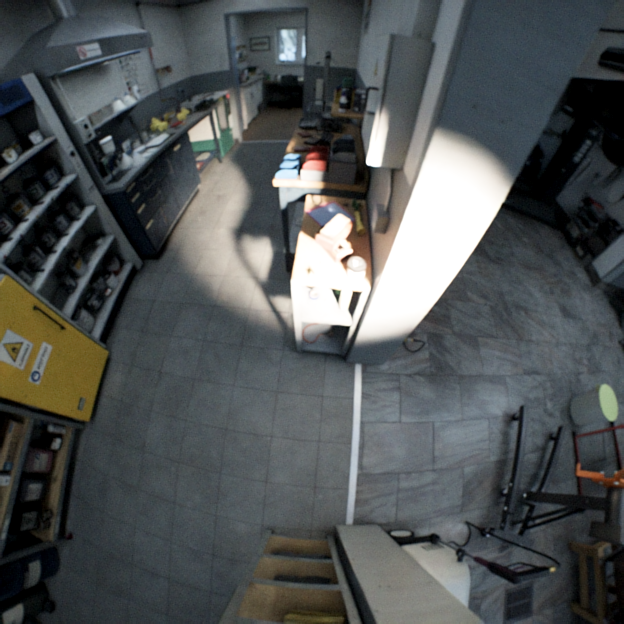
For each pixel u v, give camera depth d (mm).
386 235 907
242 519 1187
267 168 2963
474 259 2314
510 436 1448
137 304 1893
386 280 919
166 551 994
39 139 726
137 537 1004
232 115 2979
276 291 2000
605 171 1999
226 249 2211
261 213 2473
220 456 1383
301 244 1147
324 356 1754
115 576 814
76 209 1238
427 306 1043
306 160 1303
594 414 1228
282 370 1692
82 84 982
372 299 1051
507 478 1285
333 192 1393
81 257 1476
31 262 966
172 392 1561
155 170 1704
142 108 1764
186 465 1326
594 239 2459
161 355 1688
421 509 1236
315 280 1048
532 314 2015
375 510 1247
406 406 1592
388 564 648
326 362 1733
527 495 1077
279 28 3156
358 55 2081
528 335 1892
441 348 1810
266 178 2829
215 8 1516
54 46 479
